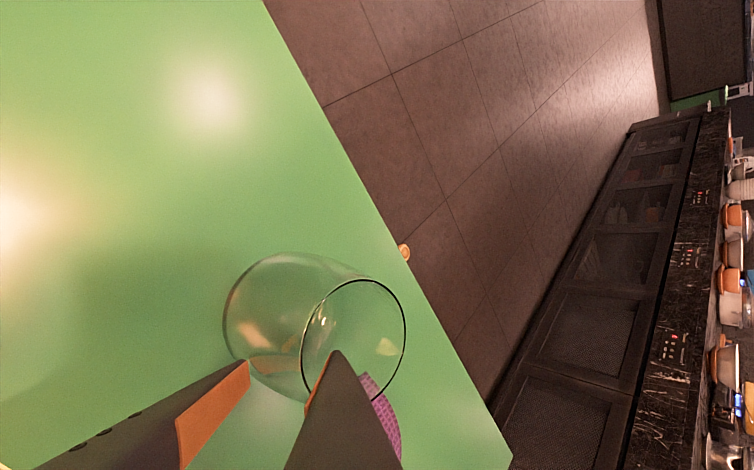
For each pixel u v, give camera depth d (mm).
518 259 1908
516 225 1898
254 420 225
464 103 1574
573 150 2500
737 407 1415
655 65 4585
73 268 166
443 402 359
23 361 155
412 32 1341
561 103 2358
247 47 225
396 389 313
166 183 193
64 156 165
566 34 2436
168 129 194
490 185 1718
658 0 4661
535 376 1617
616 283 1866
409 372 324
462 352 1539
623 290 1804
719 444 1203
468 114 1595
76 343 167
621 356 1506
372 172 1193
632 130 3535
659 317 1546
